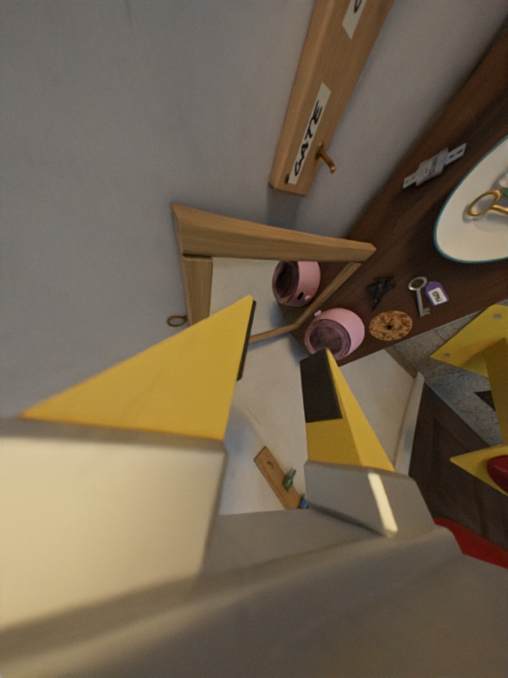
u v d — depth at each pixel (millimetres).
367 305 445
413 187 314
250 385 581
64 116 95
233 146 146
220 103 124
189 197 153
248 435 502
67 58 85
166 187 139
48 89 88
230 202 179
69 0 77
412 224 332
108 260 154
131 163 119
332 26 122
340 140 211
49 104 91
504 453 430
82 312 177
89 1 80
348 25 127
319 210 289
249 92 130
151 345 293
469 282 318
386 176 350
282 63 130
